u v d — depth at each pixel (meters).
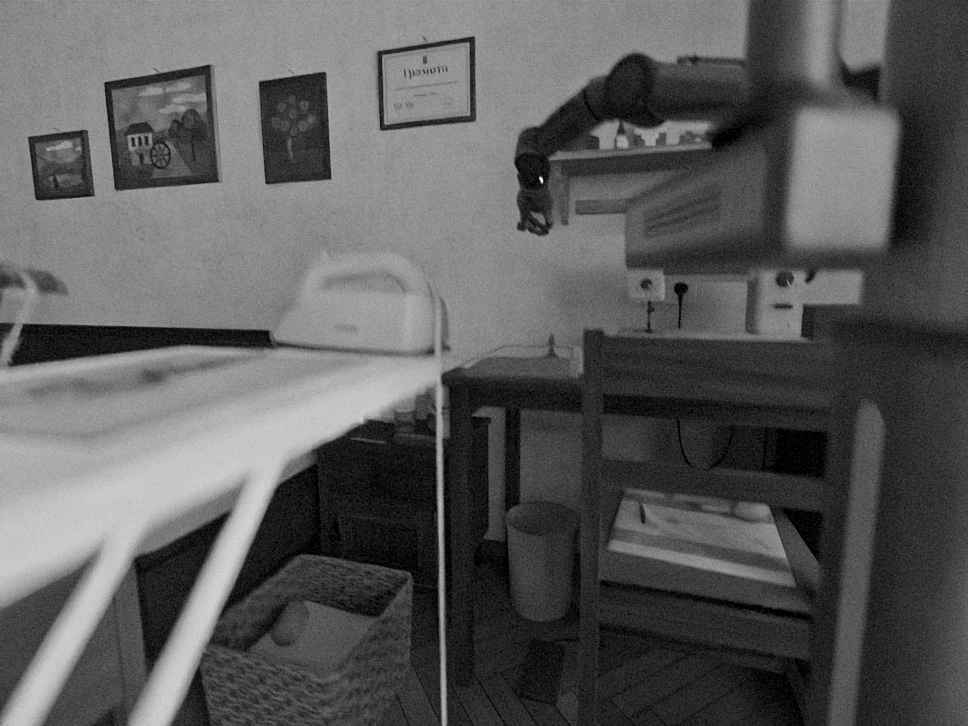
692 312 1.376
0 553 0.156
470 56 1.449
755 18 0.288
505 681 1.123
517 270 1.504
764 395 0.678
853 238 0.265
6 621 0.501
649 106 0.663
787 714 1.035
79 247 2.017
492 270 1.527
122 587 0.611
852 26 1.191
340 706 0.946
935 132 0.259
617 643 1.242
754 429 1.368
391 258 0.586
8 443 0.226
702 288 1.361
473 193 1.513
